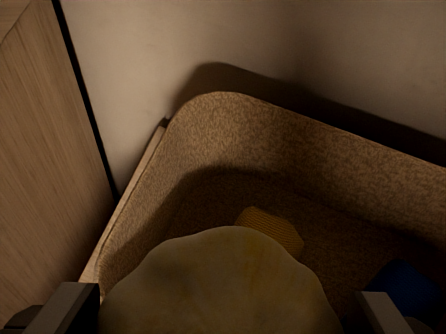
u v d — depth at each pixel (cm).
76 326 10.8
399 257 41.1
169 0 35.0
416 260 41.1
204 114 35.9
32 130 40.5
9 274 44.8
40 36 37.4
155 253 12.0
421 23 29.7
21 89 37.4
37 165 43.0
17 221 43.0
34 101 39.4
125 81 44.4
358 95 36.1
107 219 62.6
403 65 32.6
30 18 35.6
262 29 34.2
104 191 58.7
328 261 40.8
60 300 11.4
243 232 12.1
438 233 39.1
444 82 32.5
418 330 11.6
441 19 29.0
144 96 45.2
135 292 11.6
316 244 41.3
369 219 41.0
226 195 42.6
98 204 58.3
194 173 40.6
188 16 35.6
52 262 52.1
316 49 34.0
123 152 54.9
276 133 37.1
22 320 11.4
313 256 40.9
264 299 11.1
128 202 31.9
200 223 41.6
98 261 30.6
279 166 40.1
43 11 36.7
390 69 33.2
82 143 49.4
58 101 42.7
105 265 30.8
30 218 44.9
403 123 36.8
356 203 40.0
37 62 38.1
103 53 42.3
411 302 35.3
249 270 11.3
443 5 28.3
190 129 36.1
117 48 41.1
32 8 35.4
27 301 49.8
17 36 34.9
